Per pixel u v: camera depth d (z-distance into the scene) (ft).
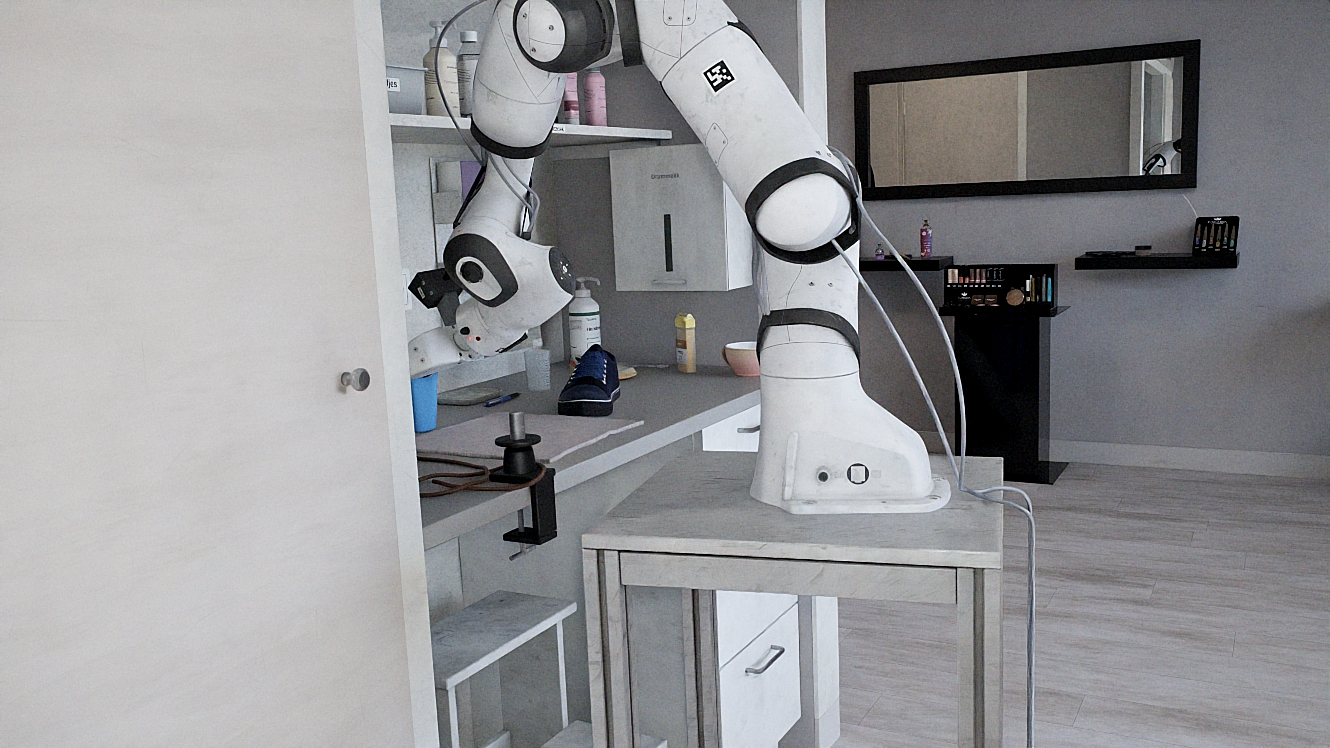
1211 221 15.447
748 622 7.578
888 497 4.034
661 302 8.518
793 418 4.072
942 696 9.463
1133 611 11.128
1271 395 15.725
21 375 2.964
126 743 3.276
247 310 3.600
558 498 7.459
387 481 4.193
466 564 7.927
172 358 3.364
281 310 3.722
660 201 7.898
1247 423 15.923
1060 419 17.129
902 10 17.296
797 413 4.072
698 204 7.762
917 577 3.582
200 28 3.409
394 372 4.279
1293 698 9.150
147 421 3.298
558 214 8.831
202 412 3.465
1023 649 10.341
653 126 8.320
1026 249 16.978
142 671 3.313
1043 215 16.787
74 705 3.129
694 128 4.102
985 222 17.201
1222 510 14.322
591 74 7.689
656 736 7.383
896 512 3.966
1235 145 15.458
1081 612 11.161
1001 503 4.020
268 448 3.695
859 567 3.631
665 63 4.023
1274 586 11.629
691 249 7.841
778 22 7.744
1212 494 15.054
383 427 4.164
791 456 4.045
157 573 3.346
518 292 5.105
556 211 8.835
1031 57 16.385
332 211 3.904
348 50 3.943
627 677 3.958
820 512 3.993
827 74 18.008
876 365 18.375
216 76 3.465
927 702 9.366
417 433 6.332
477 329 5.246
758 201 3.746
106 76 3.145
